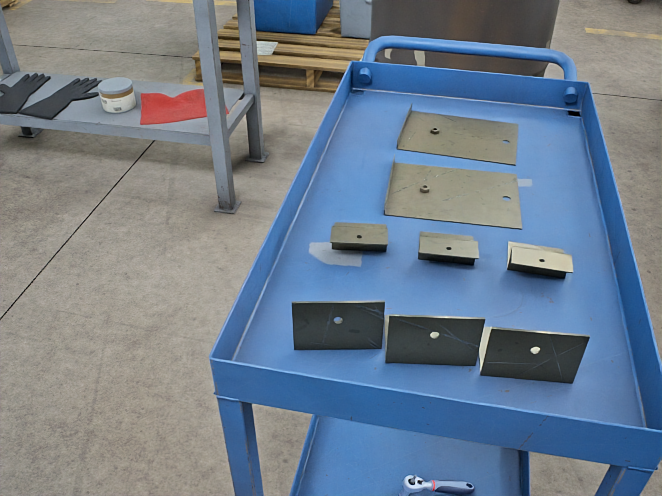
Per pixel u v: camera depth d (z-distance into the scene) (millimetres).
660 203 2381
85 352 1795
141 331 1861
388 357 716
